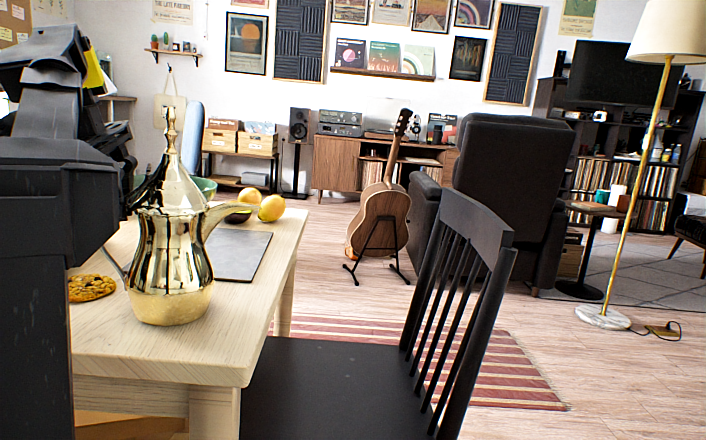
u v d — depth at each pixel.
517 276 2.724
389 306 2.455
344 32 4.696
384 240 2.821
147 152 5.010
